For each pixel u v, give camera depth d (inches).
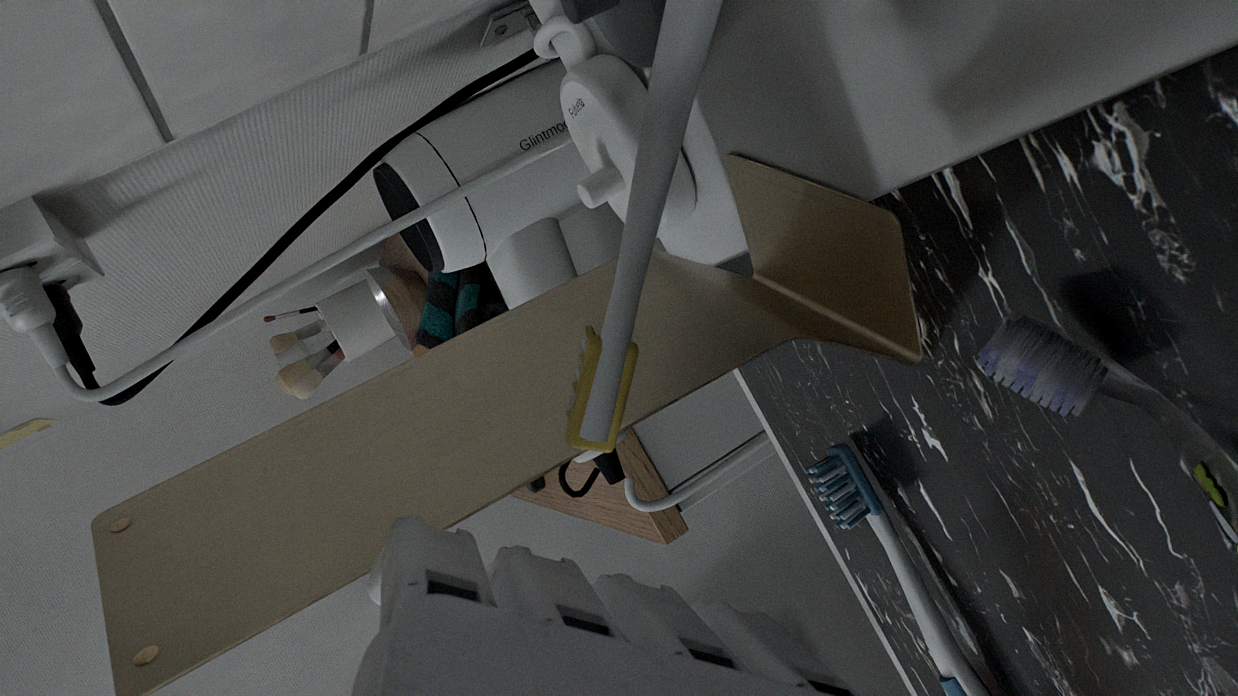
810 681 6.29
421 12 19.70
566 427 10.39
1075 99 8.19
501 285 22.71
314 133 24.16
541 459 10.05
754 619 7.55
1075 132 8.30
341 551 9.64
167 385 50.16
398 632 4.74
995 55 8.69
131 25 13.99
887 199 10.97
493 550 53.82
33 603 47.88
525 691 4.72
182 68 16.26
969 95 9.19
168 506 11.05
